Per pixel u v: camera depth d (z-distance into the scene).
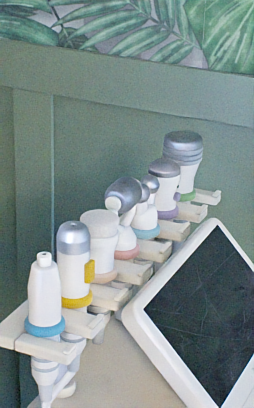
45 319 0.805
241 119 1.523
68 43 1.614
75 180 1.712
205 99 1.536
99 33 1.582
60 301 0.810
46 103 1.666
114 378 0.972
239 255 1.012
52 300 0.799
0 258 1.853
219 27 1.491
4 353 1.942
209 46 1.510
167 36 1.533
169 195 1.022
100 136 1.656
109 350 1.019
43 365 0.826
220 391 0.867
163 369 0.847
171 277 0.903
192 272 0.933
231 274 0.982
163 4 1.516
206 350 0.884
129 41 1.565
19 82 1.673
